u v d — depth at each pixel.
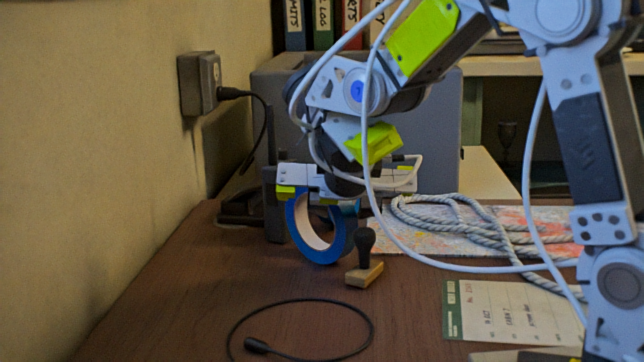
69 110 0.634
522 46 1.766
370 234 0.731
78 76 0.654
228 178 1.351
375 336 0.632
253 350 0.606
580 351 0.561
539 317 0.655
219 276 0.781
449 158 1.104
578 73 0.414
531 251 0.798
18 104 0.539
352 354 0.597
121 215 0.768
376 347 0.612
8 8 0.522
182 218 1.020
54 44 0.602
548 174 1.971
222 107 1.297
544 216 0.945
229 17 1.361
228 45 1.352
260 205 0.998
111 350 0.617
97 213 0.700
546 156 2.287
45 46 0.585
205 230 0.939
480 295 0.709
